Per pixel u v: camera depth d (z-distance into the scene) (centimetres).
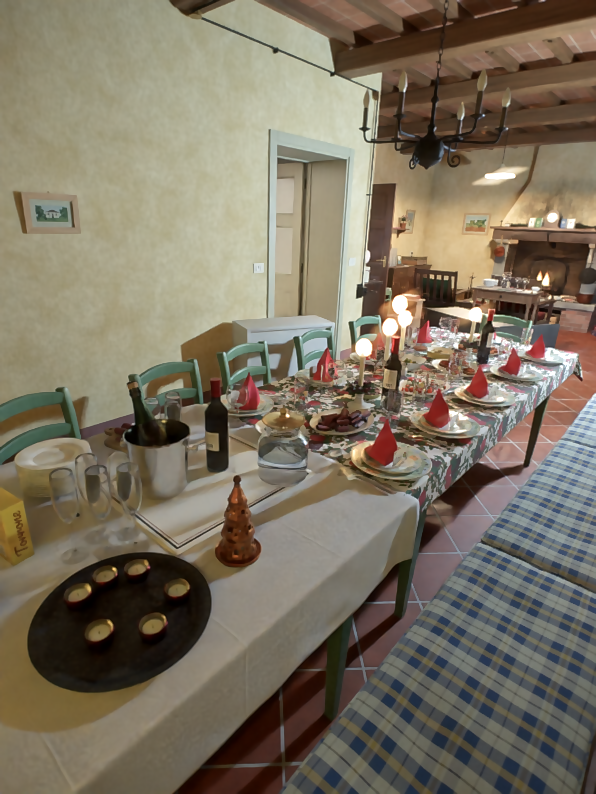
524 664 112.4
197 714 79.9
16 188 237.8
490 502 268.9
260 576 103.0
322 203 459.1
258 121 341.3
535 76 401.6
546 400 291.2
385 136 657.6
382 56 355.7
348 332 508.6
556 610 129.2
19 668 80.1
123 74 261.7
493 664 112.1
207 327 357.9
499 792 86.4
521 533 161.9
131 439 131.3
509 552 153.5
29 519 119.7
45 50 230.8
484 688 105.9
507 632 121.3
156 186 295.2
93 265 278.7
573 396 446.7
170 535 115.3
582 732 97.5
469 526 246.7
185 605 94.0
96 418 307.6
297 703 152.7
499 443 343.6
